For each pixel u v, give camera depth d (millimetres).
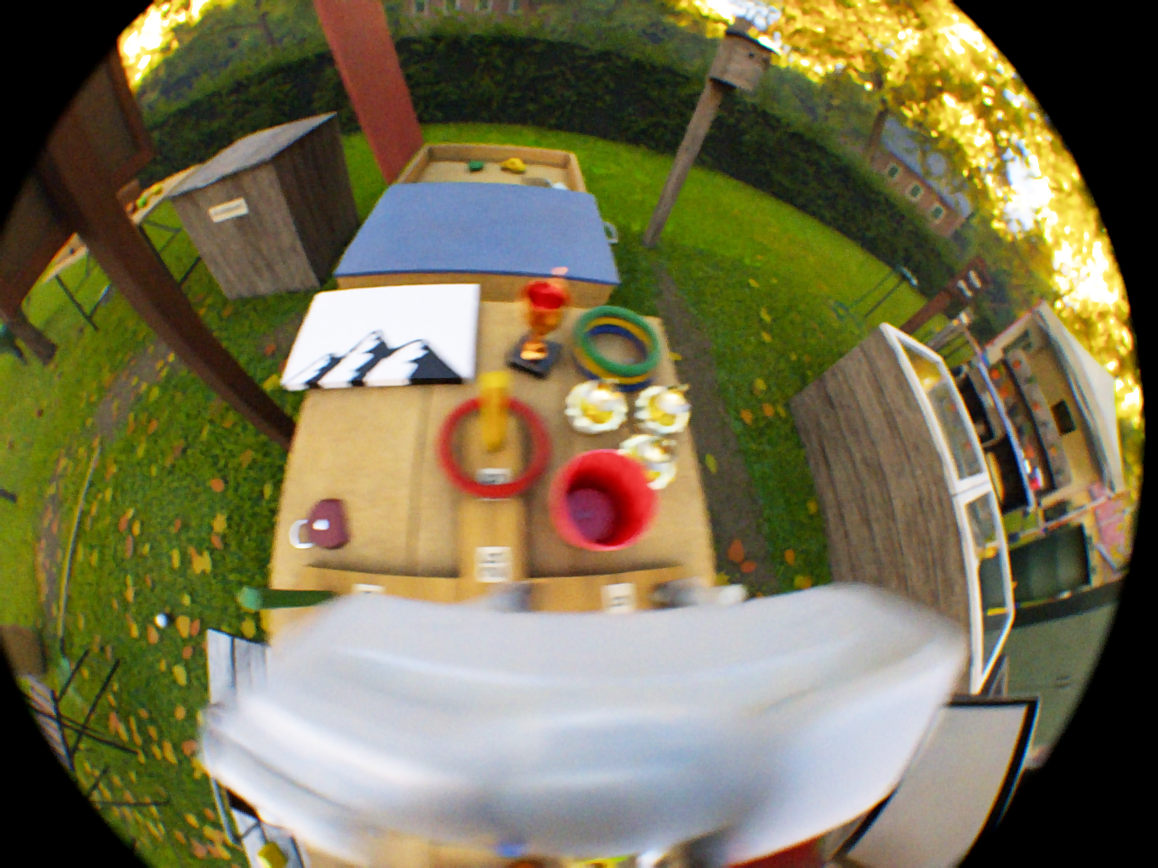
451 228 873
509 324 529
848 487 1195
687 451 483
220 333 1237
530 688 68
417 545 368
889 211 3071
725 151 3147
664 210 1728
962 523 602
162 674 537
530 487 422
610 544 332
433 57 2015
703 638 80
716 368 1627
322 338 441
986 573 545
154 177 1702
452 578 341
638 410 495
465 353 468
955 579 583
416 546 367
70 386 770
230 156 764
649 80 2388
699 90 2411
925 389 872
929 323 3667
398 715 51
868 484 1082
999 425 1189
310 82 1827
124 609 572
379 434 416
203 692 593
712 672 65
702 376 1579
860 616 66
